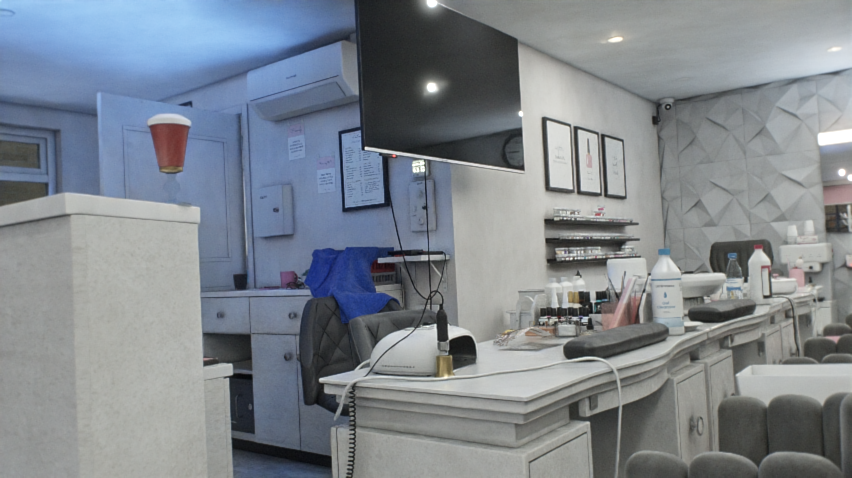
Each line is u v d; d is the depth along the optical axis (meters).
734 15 3.863
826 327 3.103
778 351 2.925
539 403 1.234
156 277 1.111
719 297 3.013
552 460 1.287
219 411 1.781
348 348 3.165
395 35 2.812
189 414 1.176
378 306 3.218
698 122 5.829
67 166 5.221
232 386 3.963
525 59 4.197
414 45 2.910
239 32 3.732
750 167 5.592
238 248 4.435
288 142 4.235
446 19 3.111
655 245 5.823
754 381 1.891
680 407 1.880
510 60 3.552
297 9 3.445
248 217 4.457
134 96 4.932
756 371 2.074
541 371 1.444
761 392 1.882
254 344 3.717
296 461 3.608
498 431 1.271
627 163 5.428
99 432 0.968
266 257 4.369
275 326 3.611
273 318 3.621
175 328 1.152
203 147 4.272
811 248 4.964
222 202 4.359
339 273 3.291
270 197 4.219
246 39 3.849
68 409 0.953
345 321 3.185
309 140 4.123
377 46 2.718
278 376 3.599
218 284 4.298
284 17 3.545
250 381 3.861
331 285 3.367
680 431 1.868
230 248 4.381
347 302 3.192
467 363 1.588
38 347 1.008
